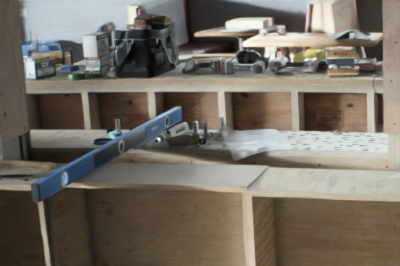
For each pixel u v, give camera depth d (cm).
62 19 982.9
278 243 322.7
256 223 297.2
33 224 339.9
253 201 292.5
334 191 286.3
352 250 318.2
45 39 994.9
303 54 530.5
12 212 339.9
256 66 508.7
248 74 511.0
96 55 518.4
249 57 534.5
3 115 332.3
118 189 330.4
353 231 315.7
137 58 506.6
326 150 335.1
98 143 354.4
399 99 299.0
